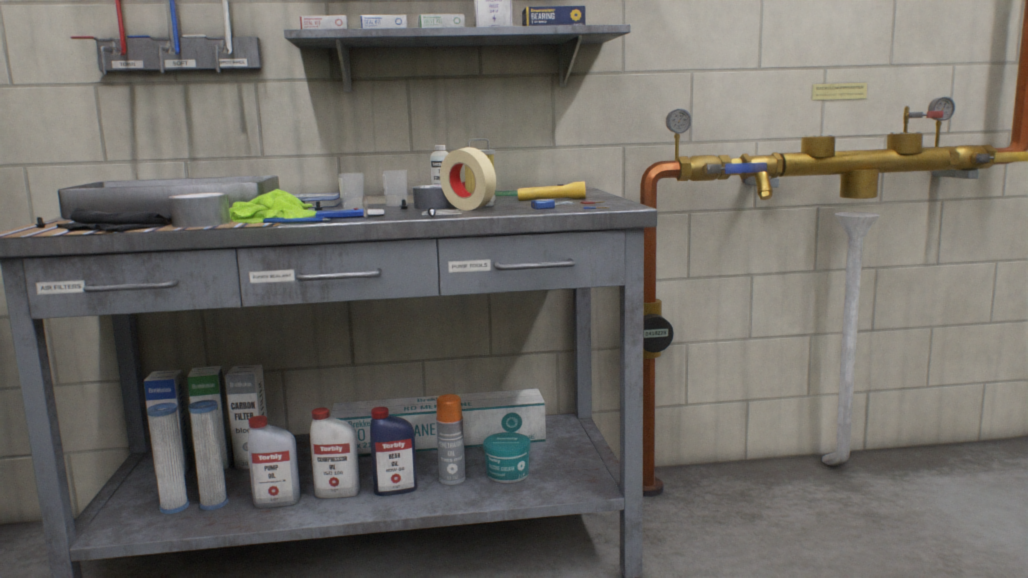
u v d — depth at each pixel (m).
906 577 1.855
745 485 2.333
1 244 1.511
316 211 1.792
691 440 2.462
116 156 2.079
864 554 1.955
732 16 2.215
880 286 2.441
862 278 2.427
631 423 1.781
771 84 2.269
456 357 2.309
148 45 2.006
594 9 2.162
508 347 2.324
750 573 1.887
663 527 2.109
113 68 2.006
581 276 1.686
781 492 2.284
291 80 2.097
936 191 2.401
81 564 2.018
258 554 2.037
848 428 2.354
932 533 2.043
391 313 2.258
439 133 2.175
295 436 2.240
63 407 2.191
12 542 2.139
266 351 2.233
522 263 1.664
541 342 2.334
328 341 2.251
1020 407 2.592
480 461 2.038
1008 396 2.578
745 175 2.154
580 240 1.670
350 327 2.251
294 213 1.669
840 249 2.399
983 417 2.582
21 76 2.012
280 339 2.232
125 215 1.584
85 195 1.785
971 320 2.505
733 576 1.877
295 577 1.928
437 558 1.991
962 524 2.083
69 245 1.527
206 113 2.086
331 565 1.975
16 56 2.002
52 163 2.062
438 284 1.651
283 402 2.269
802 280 2.403
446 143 2.183
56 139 2.052
